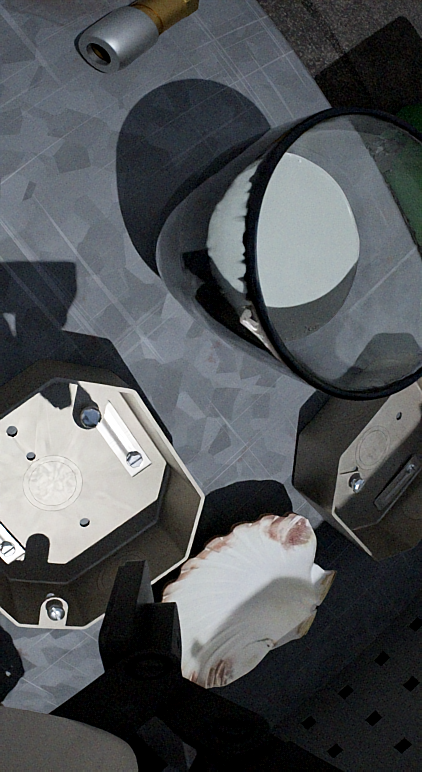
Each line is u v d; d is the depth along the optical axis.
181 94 0.217
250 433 0.275
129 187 0.220
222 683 0.282
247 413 0.271
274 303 0.181
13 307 0.213
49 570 0.246
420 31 1.239
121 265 0.228
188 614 0.278
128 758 0.062
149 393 0.248
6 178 0.198
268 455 0.283
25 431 0.226
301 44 1.109
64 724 0.066
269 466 0.285
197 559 0.258
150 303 0.237
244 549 0.283
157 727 0.083
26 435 0.227
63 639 0.261
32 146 0.199
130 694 0.082
